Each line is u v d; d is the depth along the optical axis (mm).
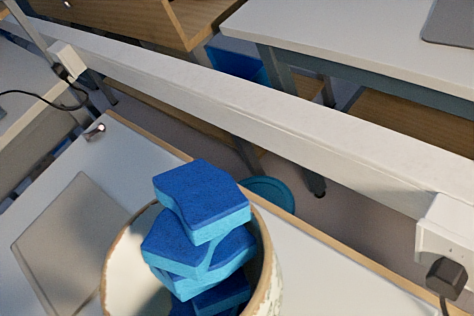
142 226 475
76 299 649
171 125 2208
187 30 1158
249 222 450
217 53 1916
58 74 947
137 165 827
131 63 726
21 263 753
